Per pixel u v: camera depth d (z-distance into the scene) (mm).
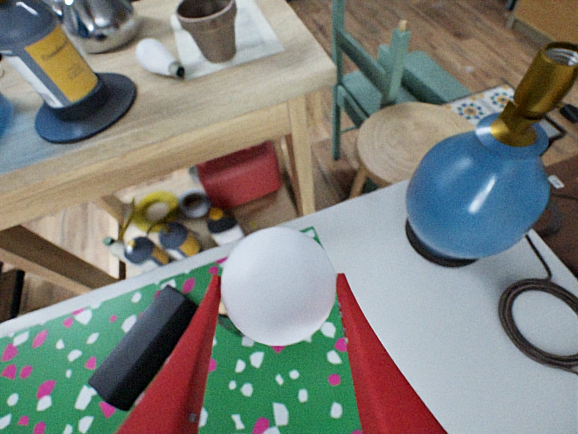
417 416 92
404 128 785
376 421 94
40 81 482
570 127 1497
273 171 1136
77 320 482
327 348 420
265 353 425
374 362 108
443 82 1118
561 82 235
